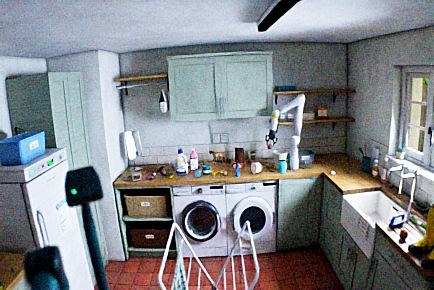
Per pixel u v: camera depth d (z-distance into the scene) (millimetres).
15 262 1459
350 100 3172
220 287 2589
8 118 1992
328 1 1295
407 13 1379
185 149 3390
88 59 2578
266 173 2891
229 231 2999
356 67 2946
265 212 2907
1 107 1902
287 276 2655
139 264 2980
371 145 2703
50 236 1704
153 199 2938
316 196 2883
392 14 1451
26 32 1347
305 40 2983
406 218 1658
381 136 2507
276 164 2971
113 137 2960
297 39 2902
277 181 2874
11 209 1533
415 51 1872
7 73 1969
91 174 956
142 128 3349
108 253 3022
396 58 2150
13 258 1497
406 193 2083
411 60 1938
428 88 1893
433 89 1809
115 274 2796
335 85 3228
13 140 1734
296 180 2843
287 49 3149
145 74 3216
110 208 2901
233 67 2906
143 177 2985
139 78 2933
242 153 3177
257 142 3369
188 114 3002
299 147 3380
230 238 3017
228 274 2774
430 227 1290
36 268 612
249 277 2703
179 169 2993
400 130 2311
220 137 3368
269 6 1431
